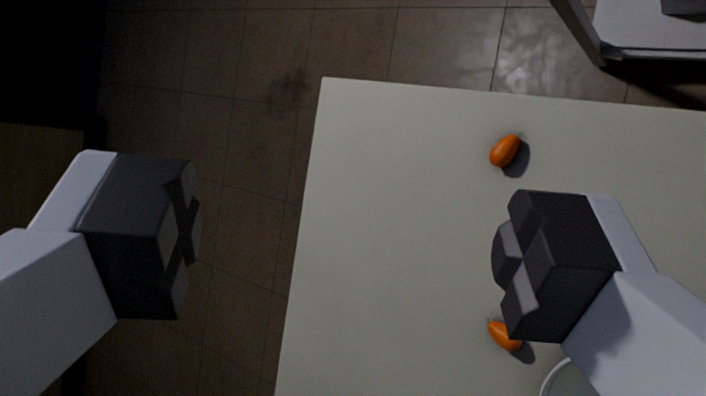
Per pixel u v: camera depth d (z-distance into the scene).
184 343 2.048
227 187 1.887
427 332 0.602
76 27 2.483
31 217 2.157
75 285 0.058
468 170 0.570
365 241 0.649
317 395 0.698
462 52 1.361
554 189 0.518
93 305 0.063
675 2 0.900
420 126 0.603
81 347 0.064
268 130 1.765
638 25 0.996
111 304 0.066
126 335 2.283
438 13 1.398
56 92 2.606
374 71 1.518
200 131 1.969
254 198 1.809
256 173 1.801
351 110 0.658
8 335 0.053
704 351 0.055
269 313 1.778
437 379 0.596
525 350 0.537
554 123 0.517
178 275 0.068
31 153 2.104
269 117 1.761
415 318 0.611
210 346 1.958
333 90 0.673
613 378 0.067
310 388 0.705
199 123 1.971
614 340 0.065
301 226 0.709
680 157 0.456
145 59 2.165
